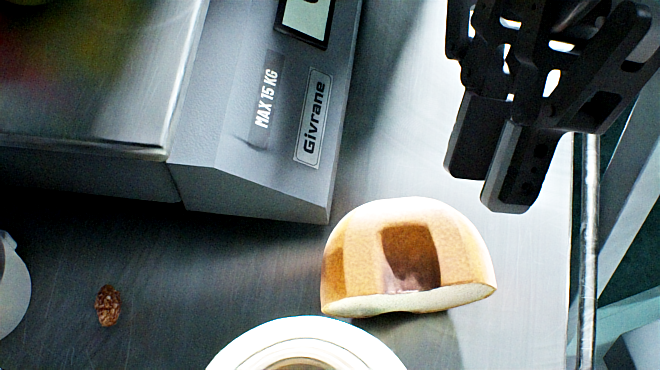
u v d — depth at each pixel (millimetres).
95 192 517
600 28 314
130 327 503
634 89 326
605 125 340
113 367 493
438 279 462
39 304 512
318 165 498
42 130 461
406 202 482
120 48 481
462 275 460
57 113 465
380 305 478
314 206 492
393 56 575
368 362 417
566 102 329
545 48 342
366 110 558
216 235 526
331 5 538
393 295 464
